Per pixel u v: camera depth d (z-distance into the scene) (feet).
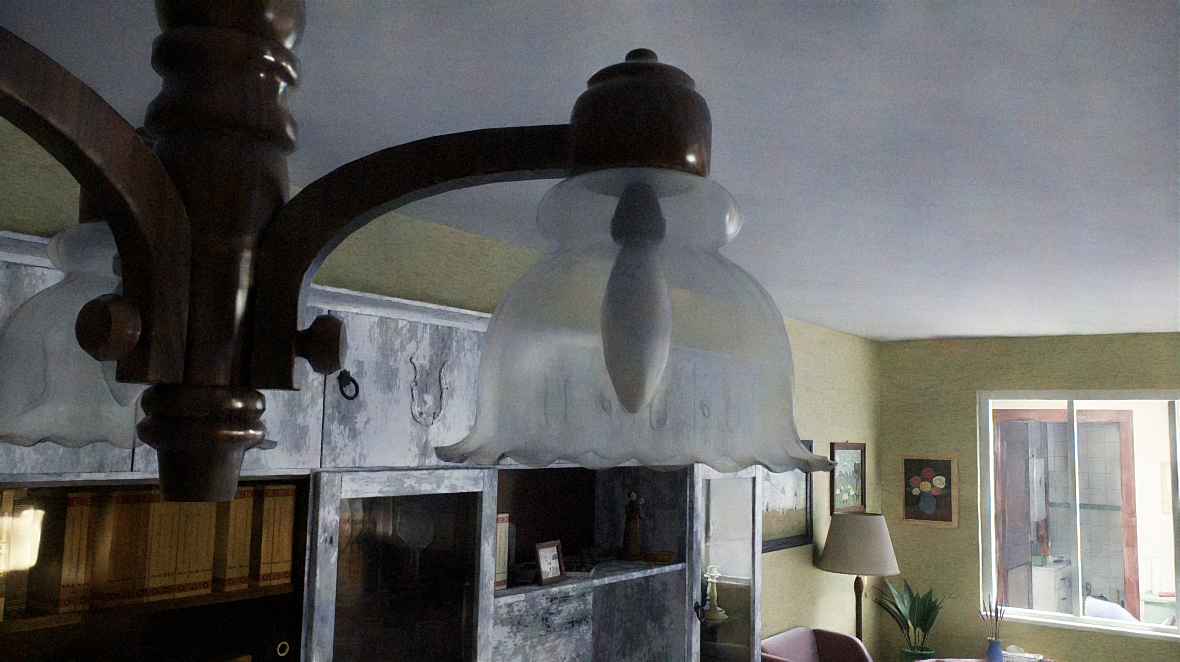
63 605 5.046
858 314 14.854
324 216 1.498
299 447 6.082
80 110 1.268
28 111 1.213
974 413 17.782
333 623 6.239
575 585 8.480
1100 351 16.704
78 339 1.322
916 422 18.363
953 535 17.775
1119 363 16.520
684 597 10.017
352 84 5.403
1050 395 17.220
